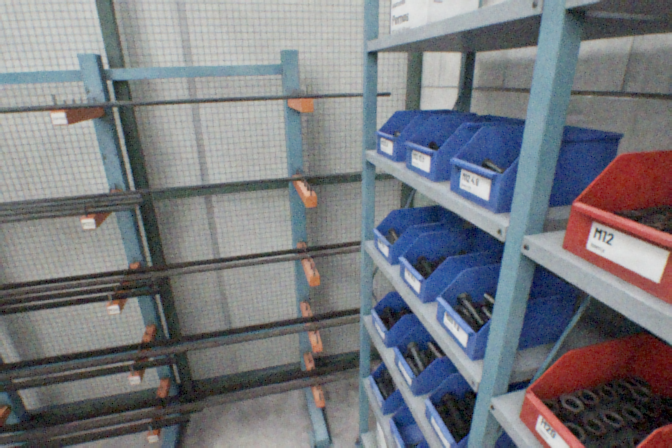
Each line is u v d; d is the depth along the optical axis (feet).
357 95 3.967
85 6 4.275
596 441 1.732
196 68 4.462
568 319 2.506
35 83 4.102
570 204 2.127
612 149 2.057
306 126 5.458
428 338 3.872
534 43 2.754
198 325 6.221
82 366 4.521
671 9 1.321
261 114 5.238
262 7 4.747
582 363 1.947
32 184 4.822
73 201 4.015
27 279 5.019
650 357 1.997
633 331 2.354
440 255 3.510
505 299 1.923
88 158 4.883
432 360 3.765
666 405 1.894
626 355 2.029
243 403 6.513
